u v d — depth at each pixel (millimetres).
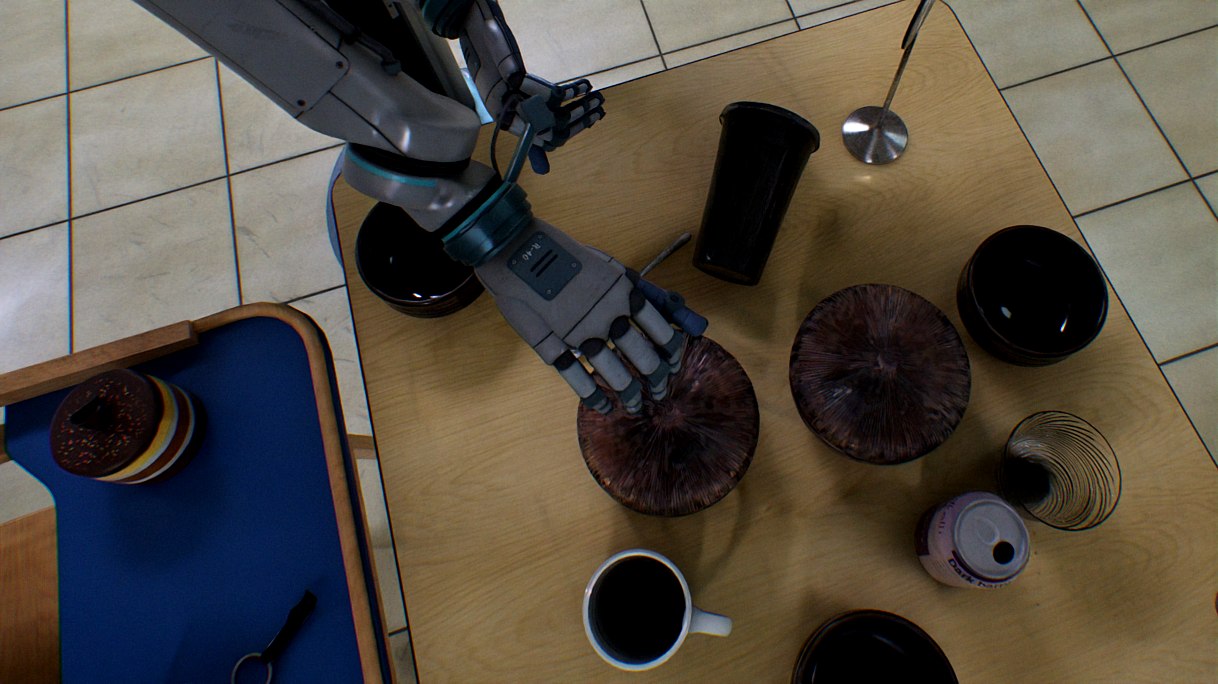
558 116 729
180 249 1645
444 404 786
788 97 922
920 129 904
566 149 898
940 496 748
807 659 633
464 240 555
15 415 770
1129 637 701
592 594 647
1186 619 706
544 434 774
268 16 480
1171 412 777
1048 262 811
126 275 1623
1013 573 618
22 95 1796
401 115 532
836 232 855
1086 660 694
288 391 777
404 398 789
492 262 571
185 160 1727
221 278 1619
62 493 742
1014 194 871
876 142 884
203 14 466
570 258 575
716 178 811
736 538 736
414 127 529
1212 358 1536
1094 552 728
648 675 692
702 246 791
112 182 1707
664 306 604
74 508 736
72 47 1846
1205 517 739
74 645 692
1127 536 733
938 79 930
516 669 695
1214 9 1860
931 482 753
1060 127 1739
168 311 1592
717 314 820
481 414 782
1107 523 738
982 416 777
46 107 1783
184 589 709
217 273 1623
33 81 1810
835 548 731
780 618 709
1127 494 748
